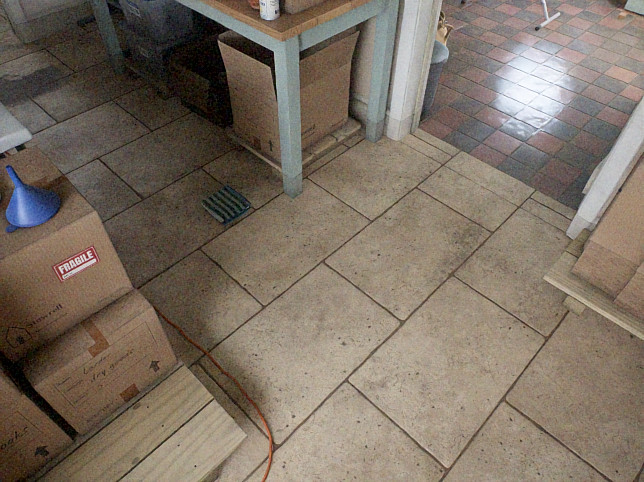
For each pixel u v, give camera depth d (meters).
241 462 1.447
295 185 2.146
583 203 1.940
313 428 1.515
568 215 2.141
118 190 2.221
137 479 1.328
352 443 1.486
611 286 1.725
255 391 1.594
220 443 1.393
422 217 2.125
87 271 1.193
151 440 1.397
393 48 2.192
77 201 1.129
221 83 2.332
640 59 3.055
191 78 2.374
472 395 1.590
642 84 2.862
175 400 1.476
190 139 2.476
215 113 2.480
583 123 2.597
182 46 2.597
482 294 1.859
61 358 1.204
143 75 2.728
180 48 2.594
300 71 1.941
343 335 1.734
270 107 2.035
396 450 1.474
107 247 1.195
